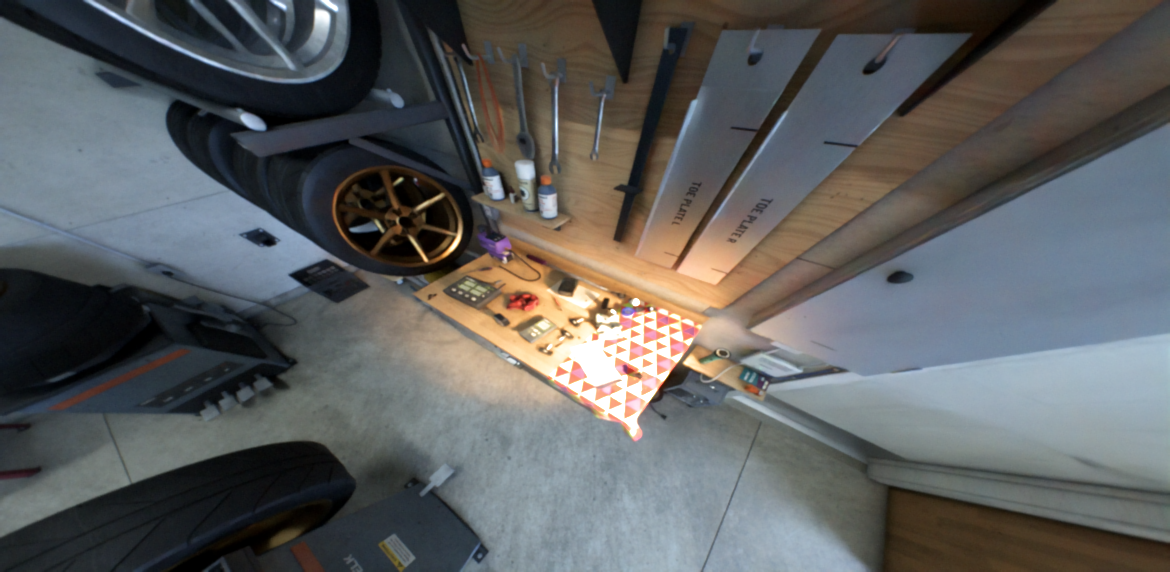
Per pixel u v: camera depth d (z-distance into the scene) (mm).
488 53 597
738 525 1209
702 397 1345
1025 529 904
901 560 1093
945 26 293
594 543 1162
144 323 1183
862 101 351
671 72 428
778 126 416
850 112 365
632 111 536
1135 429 620
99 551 479
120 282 1416
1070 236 325
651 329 987
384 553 801
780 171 463
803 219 528
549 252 1209
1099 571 754
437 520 1093
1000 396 733
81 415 1495
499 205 957
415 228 1137
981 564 925
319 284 1893
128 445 1396
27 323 875
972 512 1030
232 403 1421
